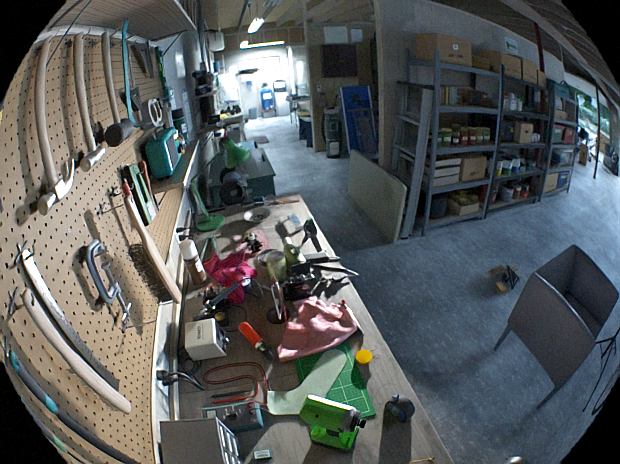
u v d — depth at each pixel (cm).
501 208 308.7
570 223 282.0
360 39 435.6
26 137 23.2
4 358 7.6
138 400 47.5
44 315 21.4
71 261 38.8
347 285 111.8
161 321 85.6
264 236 143.8
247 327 90.9
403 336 190.1
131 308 61.5
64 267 35.9
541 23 190.7
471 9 379.3
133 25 64.0
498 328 180.2
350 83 477.7
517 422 111.5
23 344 17.0
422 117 221.5
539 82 232.3
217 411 66.2
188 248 105.6
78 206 44.3
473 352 168.2
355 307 102.0
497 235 277.9
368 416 66.8
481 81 261.9
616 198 339.1
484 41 234.3
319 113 493.8
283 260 112.7
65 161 39.1
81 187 46.1
